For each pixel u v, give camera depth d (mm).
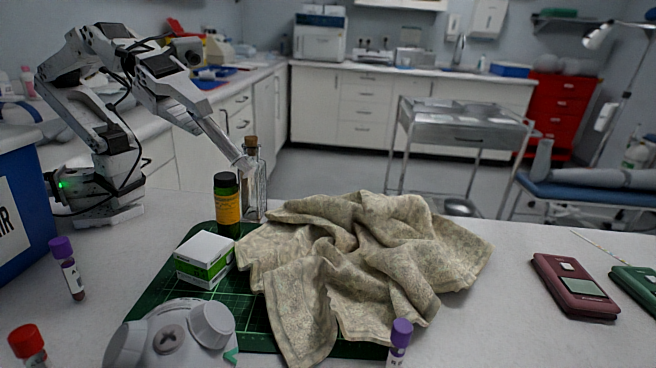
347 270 365
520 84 2923
